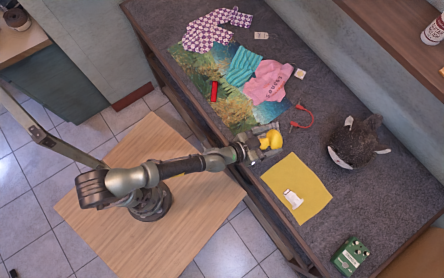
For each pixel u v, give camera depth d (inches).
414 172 39.80
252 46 46.39
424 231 37.56
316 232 37.09
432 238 34.79
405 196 38.70
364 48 37.11
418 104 35.08
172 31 47.24
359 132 32.12
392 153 40.68
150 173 24.29
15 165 71.51
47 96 60.16
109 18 50.72
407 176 39.60
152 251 40.94
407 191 38.92
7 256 64.69
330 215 37.81
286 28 47.63
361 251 35.10
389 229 37.28
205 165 28.50
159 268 40.22
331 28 40.03
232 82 43.12
